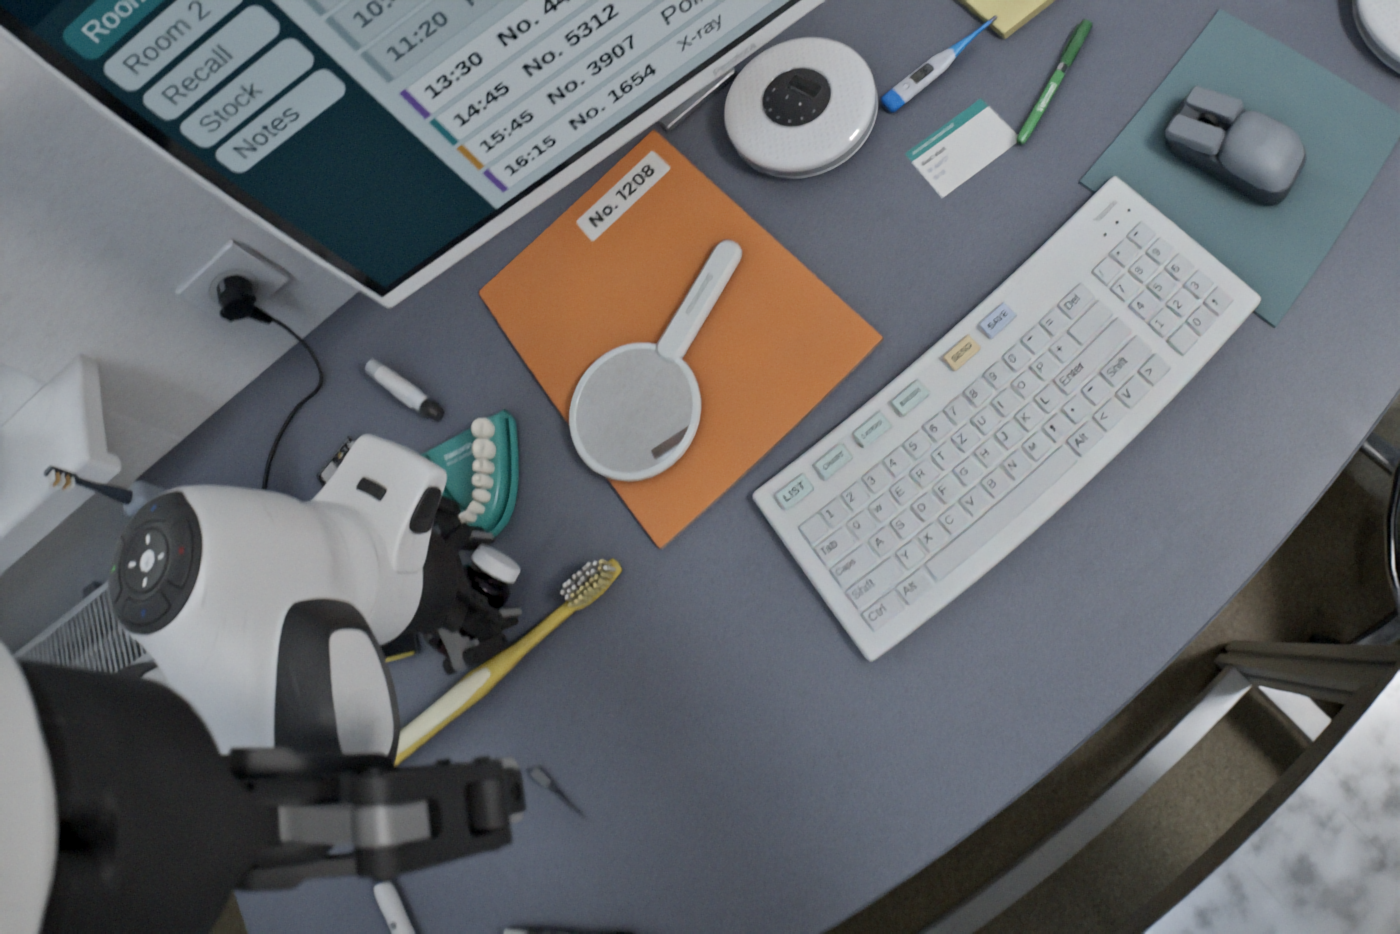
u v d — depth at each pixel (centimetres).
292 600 33.6
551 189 49.7
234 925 105.1
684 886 41.5
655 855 43.5
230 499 34.6
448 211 46.9
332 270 45.9
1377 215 47.1
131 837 11.3
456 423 70.9
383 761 18.4
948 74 70.8
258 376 83.9
